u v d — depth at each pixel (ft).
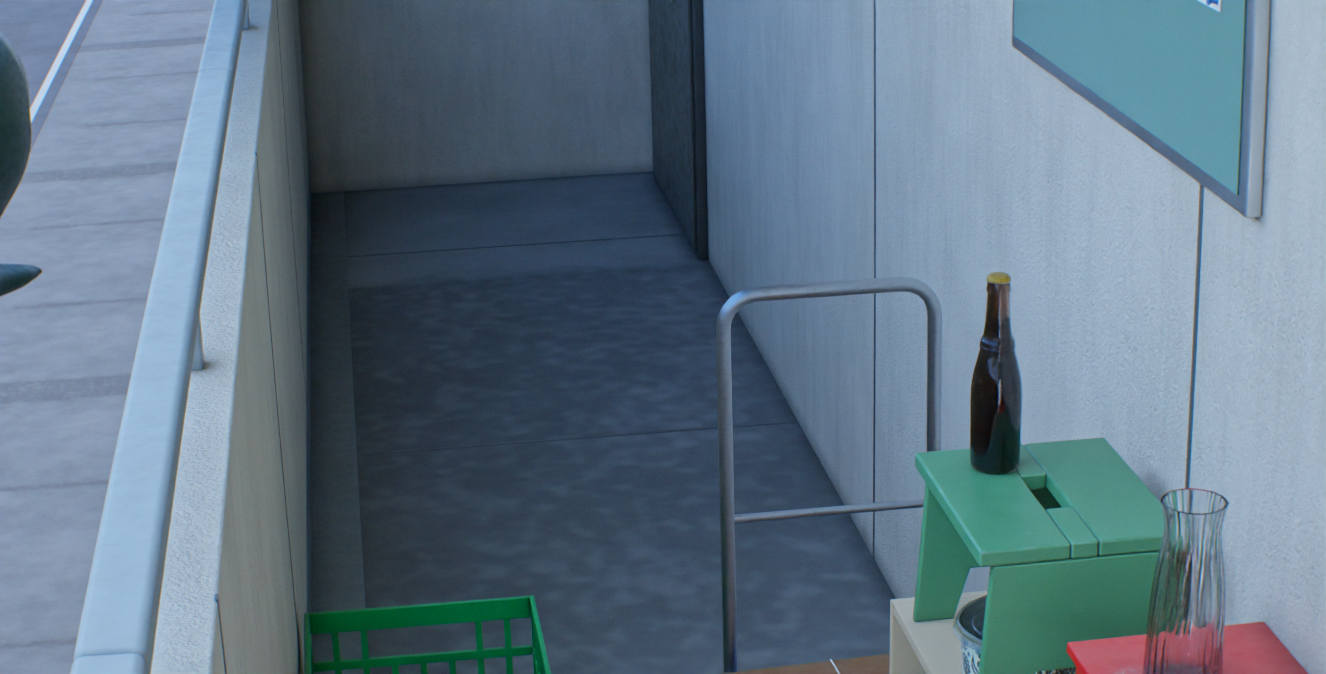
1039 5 10.130
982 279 11.707
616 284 20.284
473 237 21.753
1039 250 10.676
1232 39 7.904
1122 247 9.489
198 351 8.000
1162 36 8.604
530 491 15.957
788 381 17.353
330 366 18.458
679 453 16.547
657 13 22.244
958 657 9.159
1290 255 7.728
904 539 13.868
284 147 15.383
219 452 7.295
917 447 13.375
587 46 23.315
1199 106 8.278
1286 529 7.924
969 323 12.023
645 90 23.545
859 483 15.057
